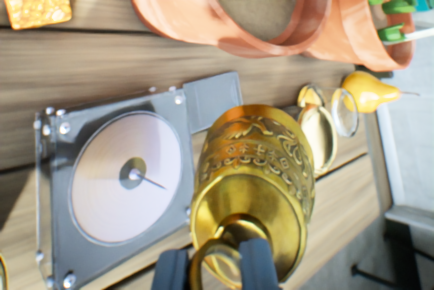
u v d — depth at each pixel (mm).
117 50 293
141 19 310
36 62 246
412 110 2209
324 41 420
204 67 358
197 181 154
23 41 244
